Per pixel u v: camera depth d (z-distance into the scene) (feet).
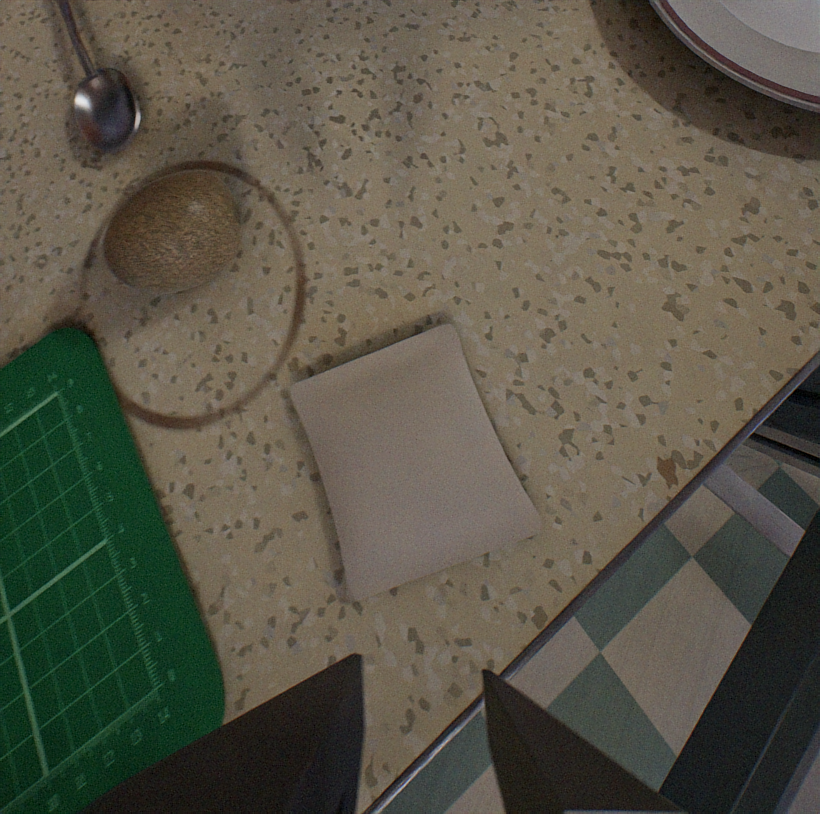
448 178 0.695
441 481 0.551
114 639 0.573
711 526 2.541
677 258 0.603
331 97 0.779
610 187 0.647
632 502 0.530
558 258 0.630
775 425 0.896
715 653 2.377
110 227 0.628
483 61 0.748
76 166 0.831
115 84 0.855
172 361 0.683
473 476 0.549
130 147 0.823
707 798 0.609
